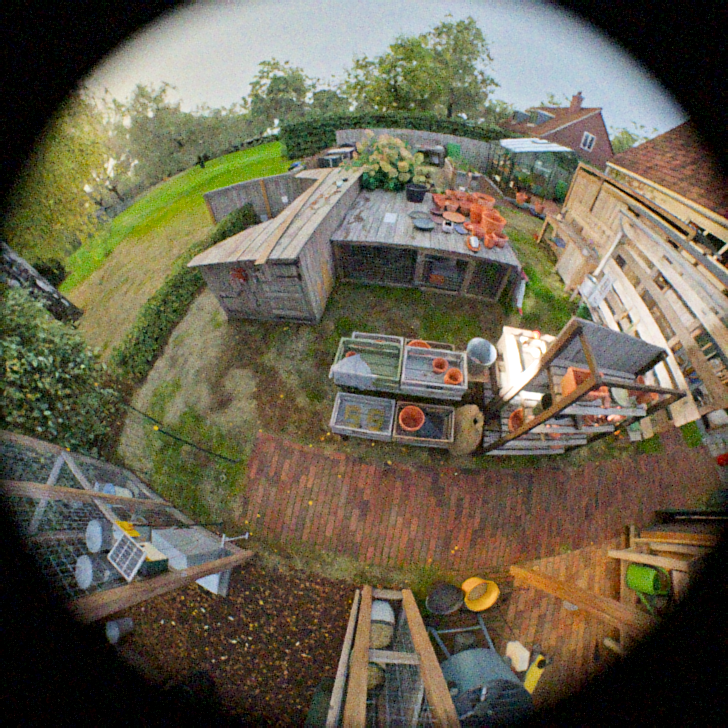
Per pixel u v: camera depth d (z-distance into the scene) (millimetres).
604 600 372
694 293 777
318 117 7327
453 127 7002
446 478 1831
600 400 913
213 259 1951
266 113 18297
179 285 2956
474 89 10821
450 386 1486
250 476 1846
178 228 5371
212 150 16463
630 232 1510
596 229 2498
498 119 15938
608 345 871
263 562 1375
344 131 6994
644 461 1451
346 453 1991
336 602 1197
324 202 2486
